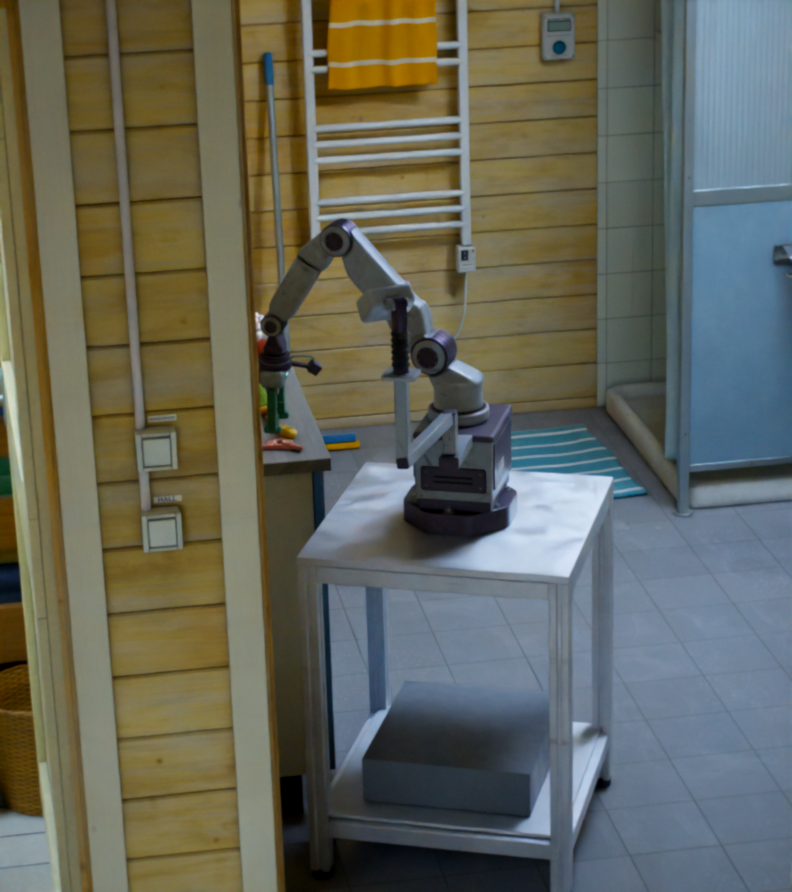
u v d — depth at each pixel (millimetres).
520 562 4611
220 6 3556
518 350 7552
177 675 3938
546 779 4991
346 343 7450
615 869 4926
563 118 7319
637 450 7262
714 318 6578
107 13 3530
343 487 7048
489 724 5018
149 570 3865
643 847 5007
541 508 4874
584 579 6350
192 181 3655
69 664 3901
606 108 7317
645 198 7439
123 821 4015
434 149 7280
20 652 5360
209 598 3900
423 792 4882
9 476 5983
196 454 3809
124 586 3868
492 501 4717
